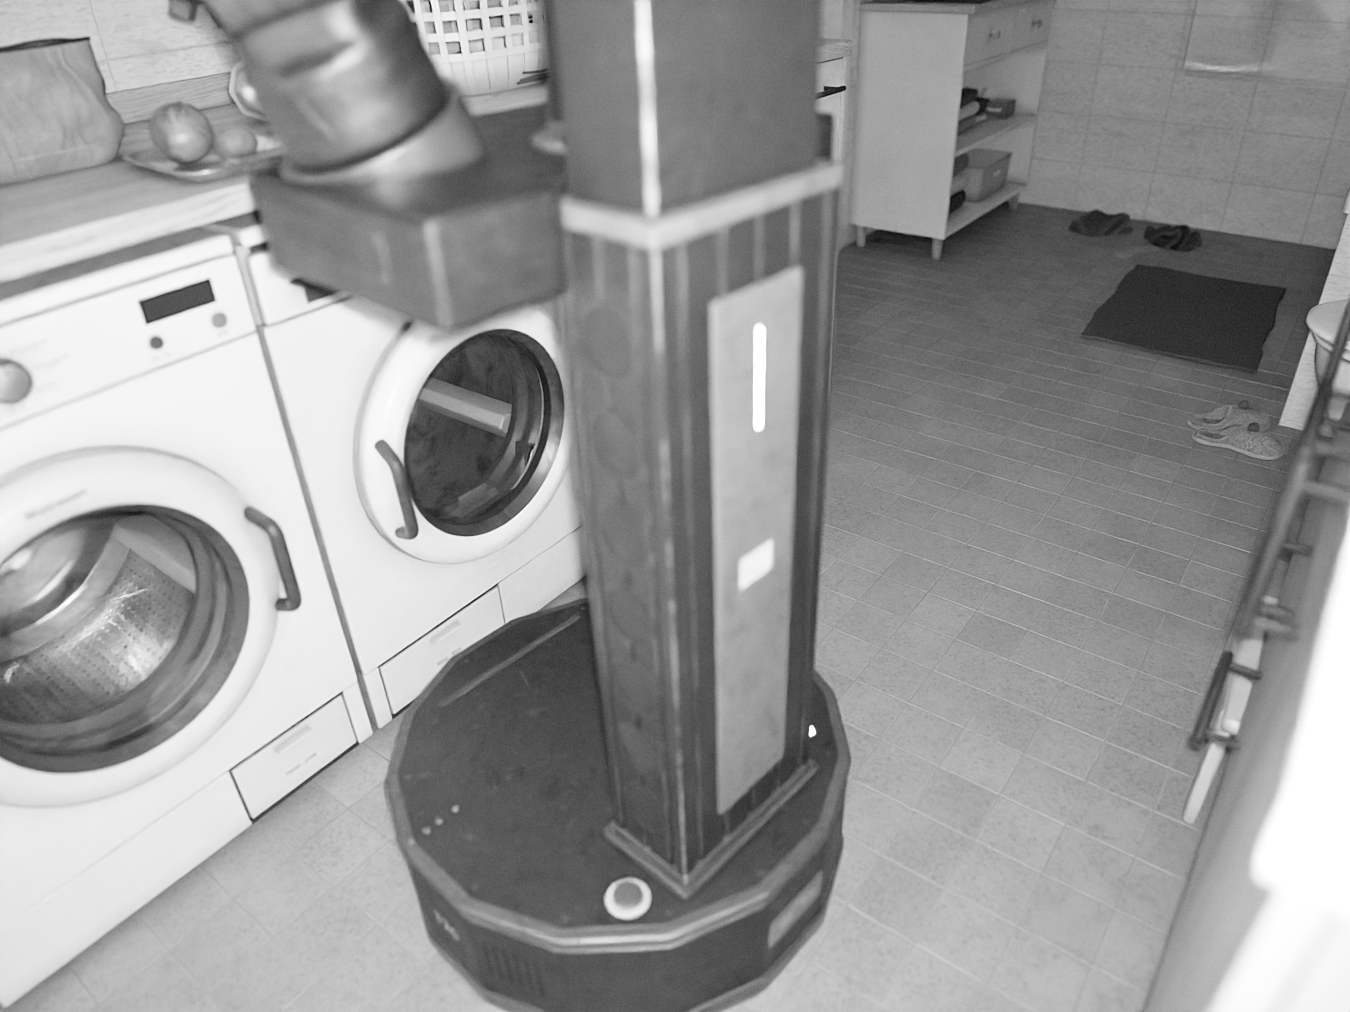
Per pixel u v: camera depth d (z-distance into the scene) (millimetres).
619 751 983
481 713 1237
